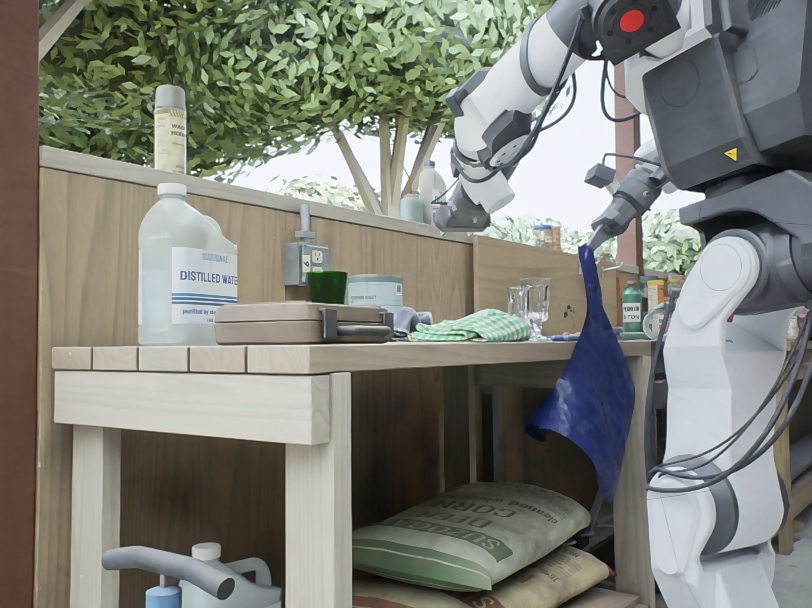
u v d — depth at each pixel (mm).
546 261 2961
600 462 1636
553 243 3242
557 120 1308
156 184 1605
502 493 2038
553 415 1634
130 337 1548
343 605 1052
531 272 2858
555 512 1943
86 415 1317
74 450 1401
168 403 1192
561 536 1893
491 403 2523
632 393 1827
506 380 2290
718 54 1066
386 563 1650
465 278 2570
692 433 1174
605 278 3424
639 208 1779
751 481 1135
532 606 1717
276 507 1849
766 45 1033
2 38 1374
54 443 1416
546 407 1652
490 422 2524
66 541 1429
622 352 1812
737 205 1102
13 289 1371
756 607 1142
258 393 1080
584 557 1987
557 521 1904
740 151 1071
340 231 2071
